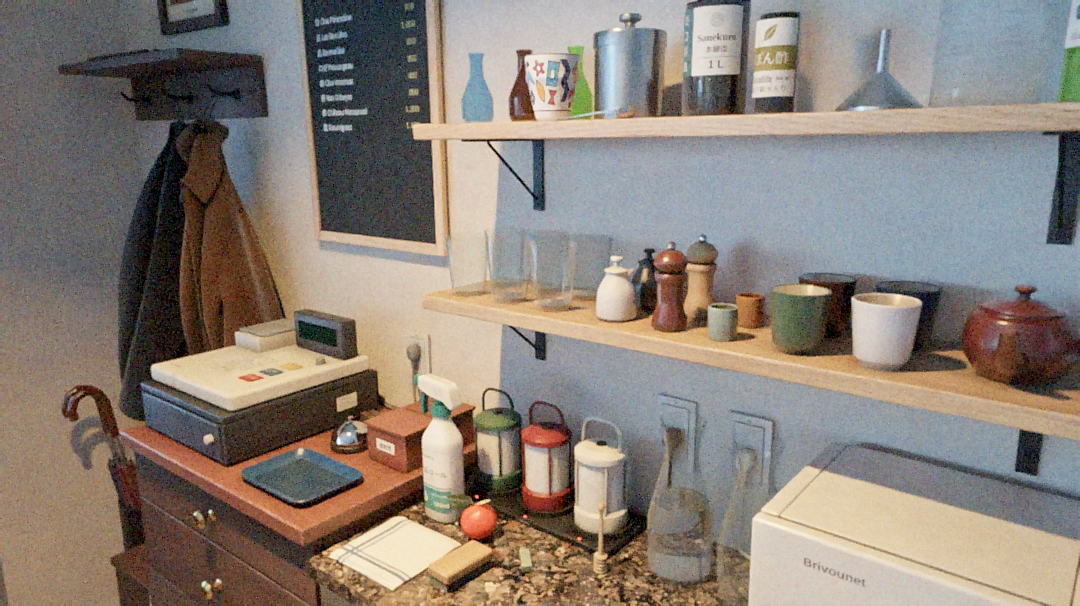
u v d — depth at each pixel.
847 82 0.957
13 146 2.032
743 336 0.963
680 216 1.142
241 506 1.269
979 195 0.888
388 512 1.296
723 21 0.908
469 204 1.426
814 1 0.966
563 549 1.182
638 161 1.172
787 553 0.796
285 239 1.855
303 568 1.211
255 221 1.928
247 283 1.846
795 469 1.096
